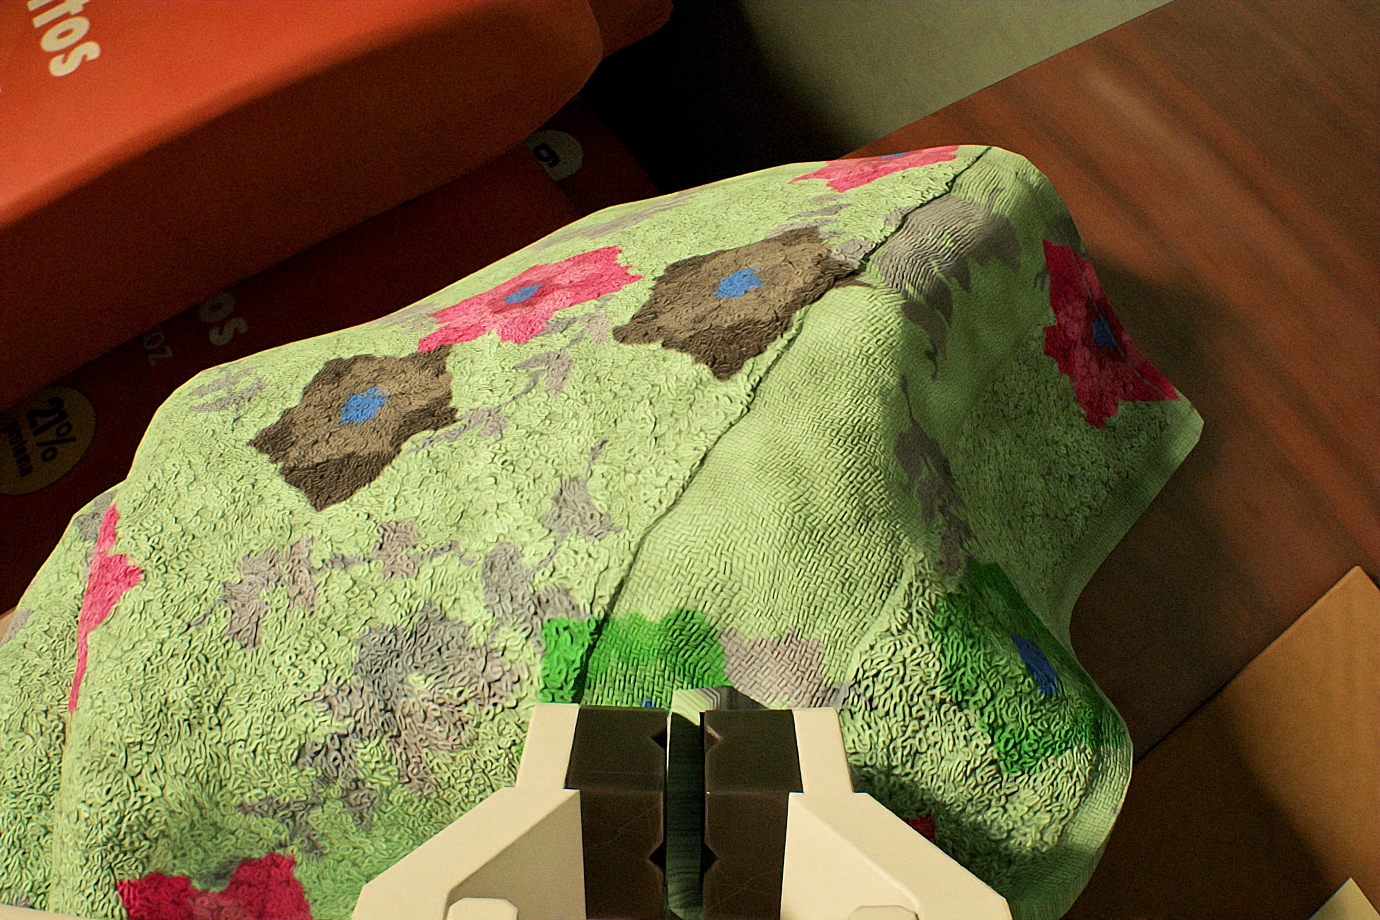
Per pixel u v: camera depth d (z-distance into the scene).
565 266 0.210
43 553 0.626
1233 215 0.237
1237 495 0.205
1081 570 0.191
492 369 0.180
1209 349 0.220
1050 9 0.543
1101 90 0.253
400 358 0.191
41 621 0.173
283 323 0.703
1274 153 0.247
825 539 0.140
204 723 0.143
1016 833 0.138
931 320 0.169
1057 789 0.139
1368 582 0.194
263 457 0.174
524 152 0.834
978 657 0.142
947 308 0.174
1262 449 0.210
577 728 0.115
